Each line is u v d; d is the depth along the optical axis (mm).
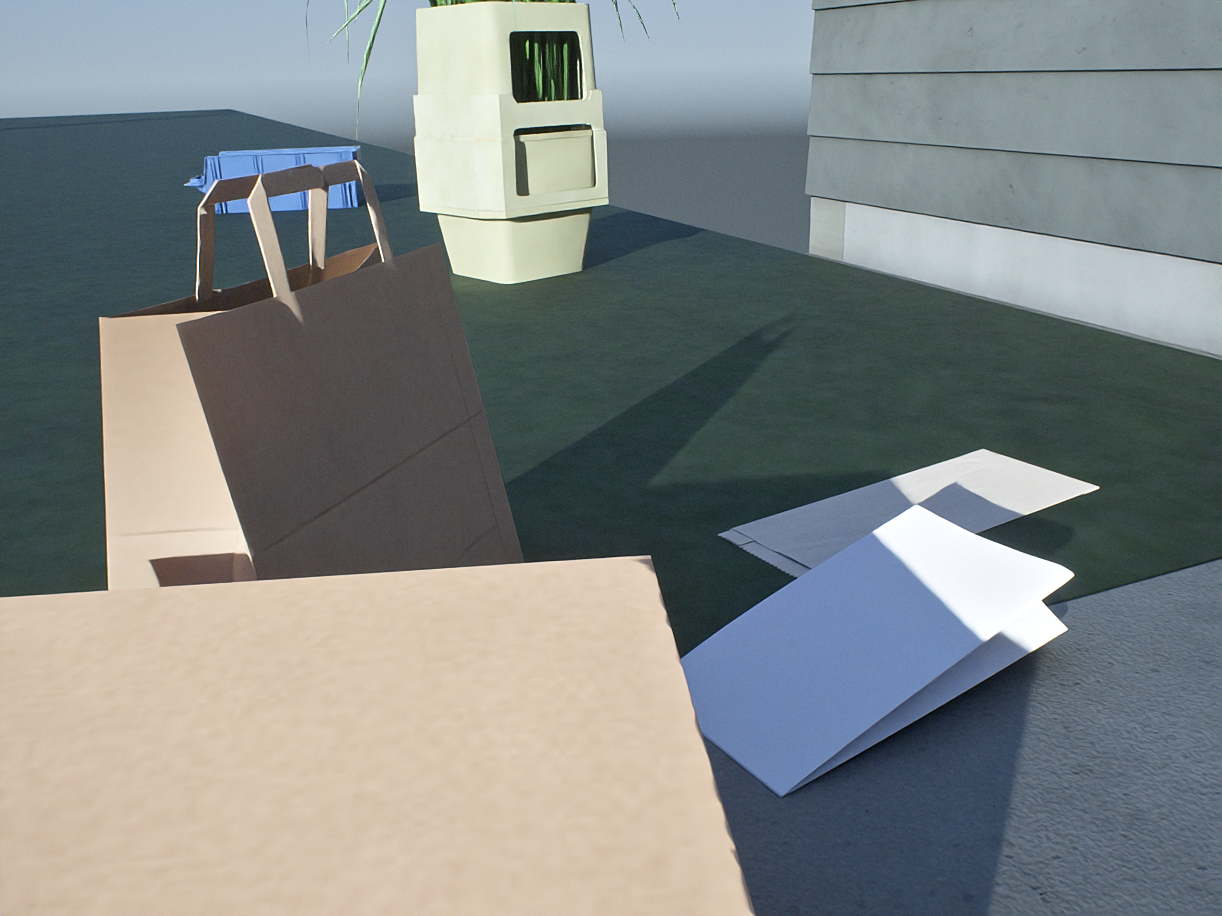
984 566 697
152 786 328
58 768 338
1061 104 1530
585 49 1924
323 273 669
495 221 1916
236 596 444
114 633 418
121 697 376
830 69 2009
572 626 413
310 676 385
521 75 1884
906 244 1911
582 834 302
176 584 588
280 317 566
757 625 692
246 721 360
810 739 600
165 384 550
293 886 286
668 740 342
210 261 571
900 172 1878
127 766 338
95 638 414
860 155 1977
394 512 643
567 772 328
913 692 612
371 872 290
